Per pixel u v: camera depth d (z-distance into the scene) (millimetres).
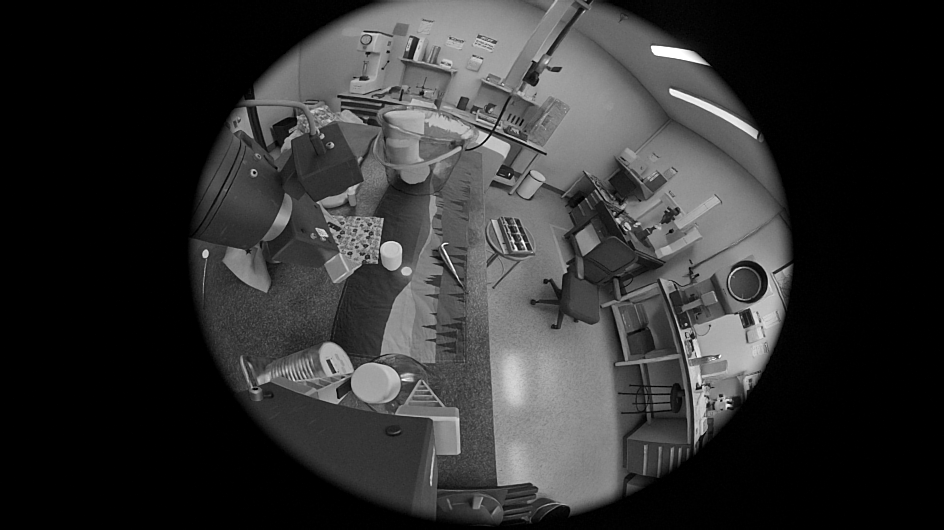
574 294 1424
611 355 1740
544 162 2816
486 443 275
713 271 1317
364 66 995
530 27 1010
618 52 1005
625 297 1810
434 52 1163
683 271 1676
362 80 1112
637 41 622
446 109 1634
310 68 968
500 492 172
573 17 213
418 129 450
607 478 766
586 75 1493
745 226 982
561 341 1602
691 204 1634
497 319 1485
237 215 56
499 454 826
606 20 555
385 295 390
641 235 1826
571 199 3288
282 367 158
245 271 233
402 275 434
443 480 188
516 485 208
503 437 923
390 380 90
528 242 1111
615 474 802
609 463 898
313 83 1173
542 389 1257
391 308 380
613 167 2814
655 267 1904
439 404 77
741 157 831
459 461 230
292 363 171
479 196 739
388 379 90
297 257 126
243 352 162
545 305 1770
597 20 616
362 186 526
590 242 2144
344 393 79
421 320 394
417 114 423
